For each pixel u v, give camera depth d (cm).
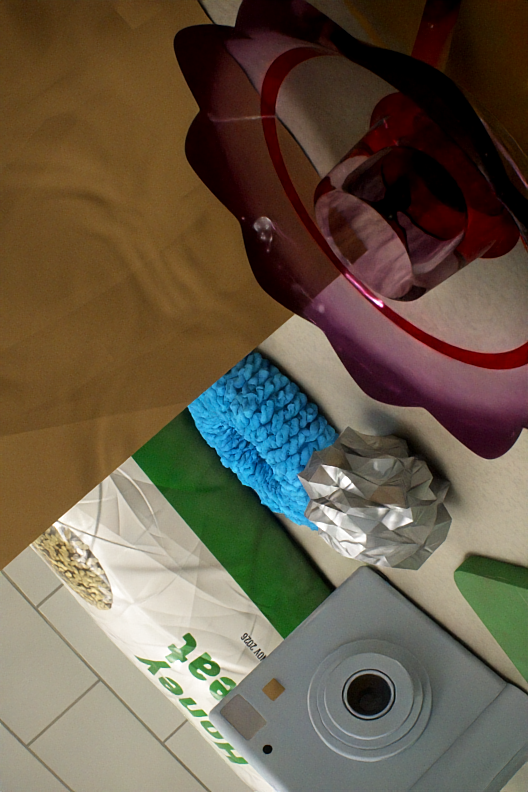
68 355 25.6
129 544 56.1
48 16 25.0
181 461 57.4
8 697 68.6
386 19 20.9
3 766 68.6
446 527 36.0
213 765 75.5
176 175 26.5
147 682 73.0
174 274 26.6
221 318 27.2
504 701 46.5
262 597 59.2
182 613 57.2
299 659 49.7
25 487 25.0
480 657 48.8
